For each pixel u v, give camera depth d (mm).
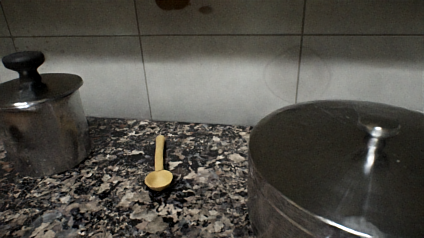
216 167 303
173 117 409
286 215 170
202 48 356
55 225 238
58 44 396
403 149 200
